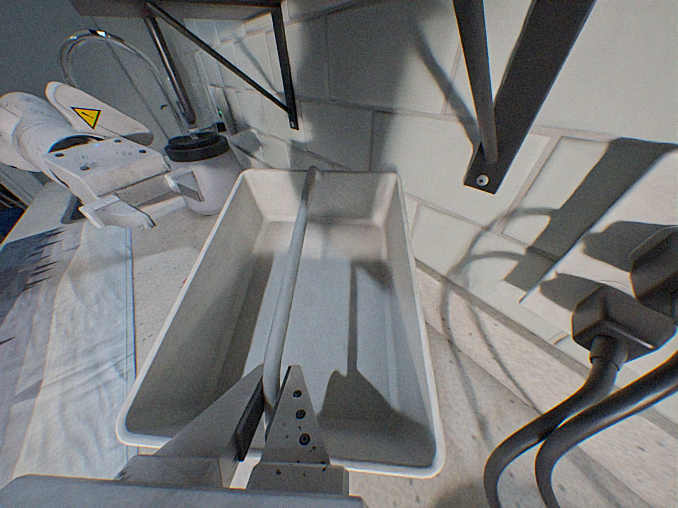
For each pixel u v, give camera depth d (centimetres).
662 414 14.2
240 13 28.5
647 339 9.3
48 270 39.6
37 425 21.8
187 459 6.1
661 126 9.6
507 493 17.0
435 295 24.7
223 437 6.9
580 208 12.9
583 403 8.8
